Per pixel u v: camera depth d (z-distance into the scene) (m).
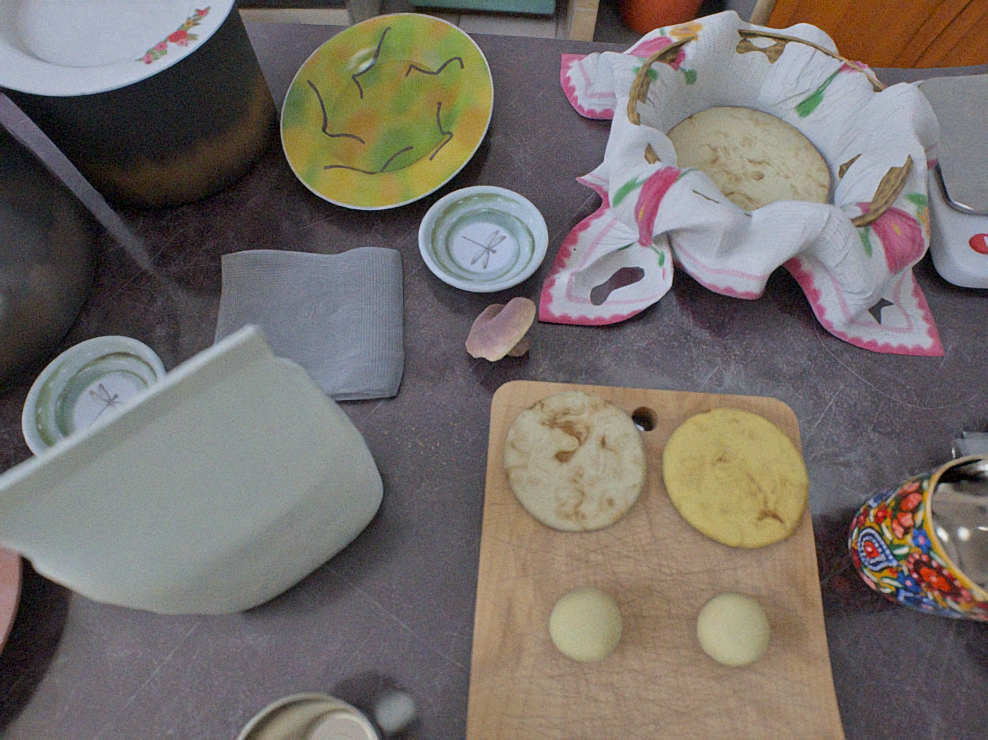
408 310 0.438
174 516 0.225
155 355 0.398
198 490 0.226
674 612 0.333
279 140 0.512
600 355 0.422
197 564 0.240
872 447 0.392
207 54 0.400
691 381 0.413
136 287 0.448
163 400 0.201
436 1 1.813
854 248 0.374
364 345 0.413
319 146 0.485
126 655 0.339
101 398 0.400
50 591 0.355
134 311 0.439
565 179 0.492
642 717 0.310
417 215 0.476
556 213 0.476
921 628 0.344
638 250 0.450
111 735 0.323
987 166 0.458
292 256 0.448
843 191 0.451
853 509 0.374
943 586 0.283
